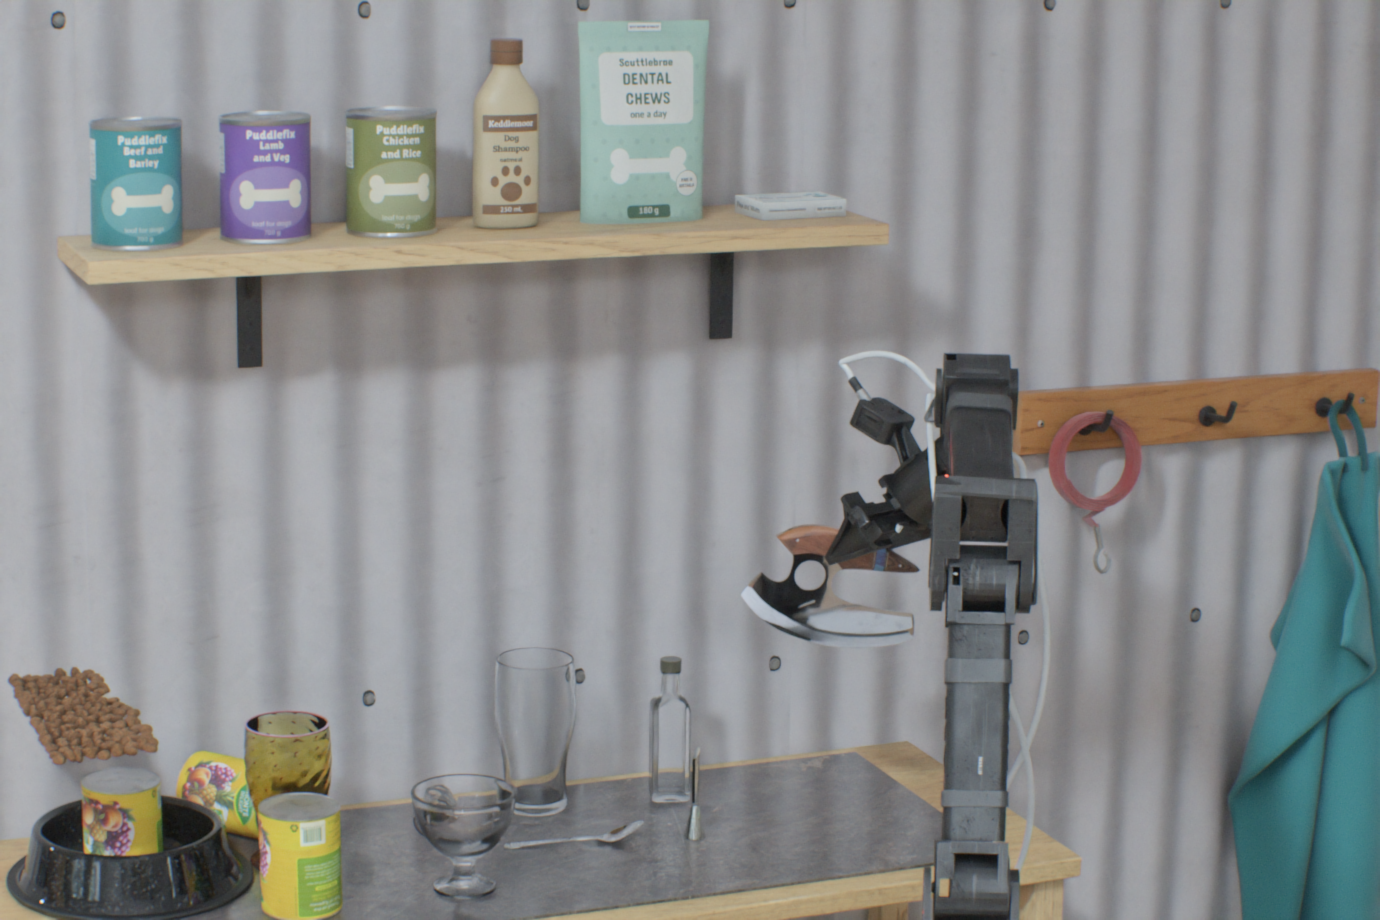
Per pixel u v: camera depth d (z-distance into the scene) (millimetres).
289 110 2840
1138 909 3423
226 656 2940
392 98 2863
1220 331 3292
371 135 2739
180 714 2921
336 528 2937
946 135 3096
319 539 2938
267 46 2805
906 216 3109
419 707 3019
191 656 2909
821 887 2787
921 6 3067
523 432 3002
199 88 2796
